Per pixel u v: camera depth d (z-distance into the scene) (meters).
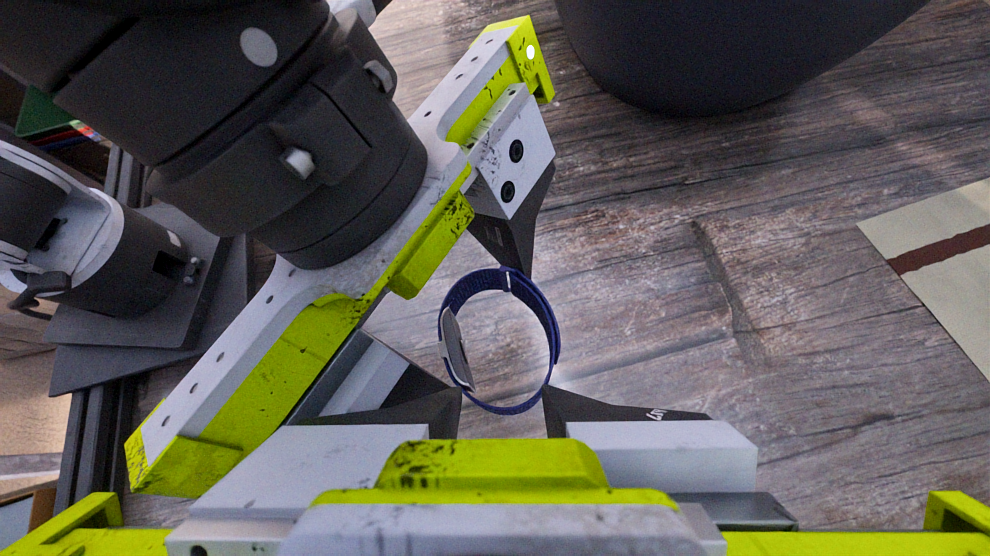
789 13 0.252
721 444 0.076
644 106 0.408
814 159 0.380
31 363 1.240
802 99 0.409
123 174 0.425
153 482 0.089
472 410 0.323
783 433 0.294
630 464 0.076
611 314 0.342
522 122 0.133
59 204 0.254
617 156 0.405
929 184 0.358
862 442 0.287
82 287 0.279
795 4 0.246
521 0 0.515
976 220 0.339
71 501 0.302
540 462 0.054
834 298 0.328
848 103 0.401
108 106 0.064
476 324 0.351
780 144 0.391
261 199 0.076
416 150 0.102
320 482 0.069
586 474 0.051
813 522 0.272
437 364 0.341
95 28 0.056
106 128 0.068
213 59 0.063
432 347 0.347
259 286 0.389
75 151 1.230
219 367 0.099
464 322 0.353
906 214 0.348
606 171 0.399
